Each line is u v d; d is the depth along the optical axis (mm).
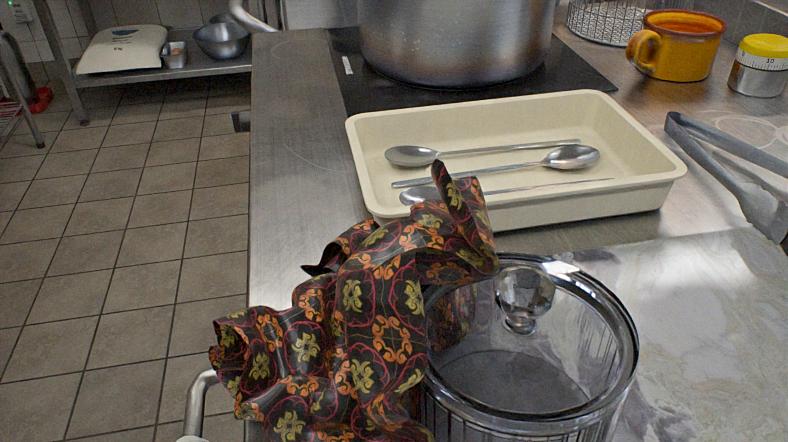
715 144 625
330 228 537
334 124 698
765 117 683
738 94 733
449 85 743
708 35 726
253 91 779
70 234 1963
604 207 524
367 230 475
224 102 2743
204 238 1926
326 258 461
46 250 1898
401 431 299
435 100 733
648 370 399
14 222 2026
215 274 1783
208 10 2956
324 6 1228
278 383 352
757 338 419
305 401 355
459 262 305
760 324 429
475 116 635
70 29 2891
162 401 1421
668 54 751
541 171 598
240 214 2028
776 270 474
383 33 741
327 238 525
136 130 2543
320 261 455
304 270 467
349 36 924
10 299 1720
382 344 309
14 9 2762
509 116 643
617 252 497
